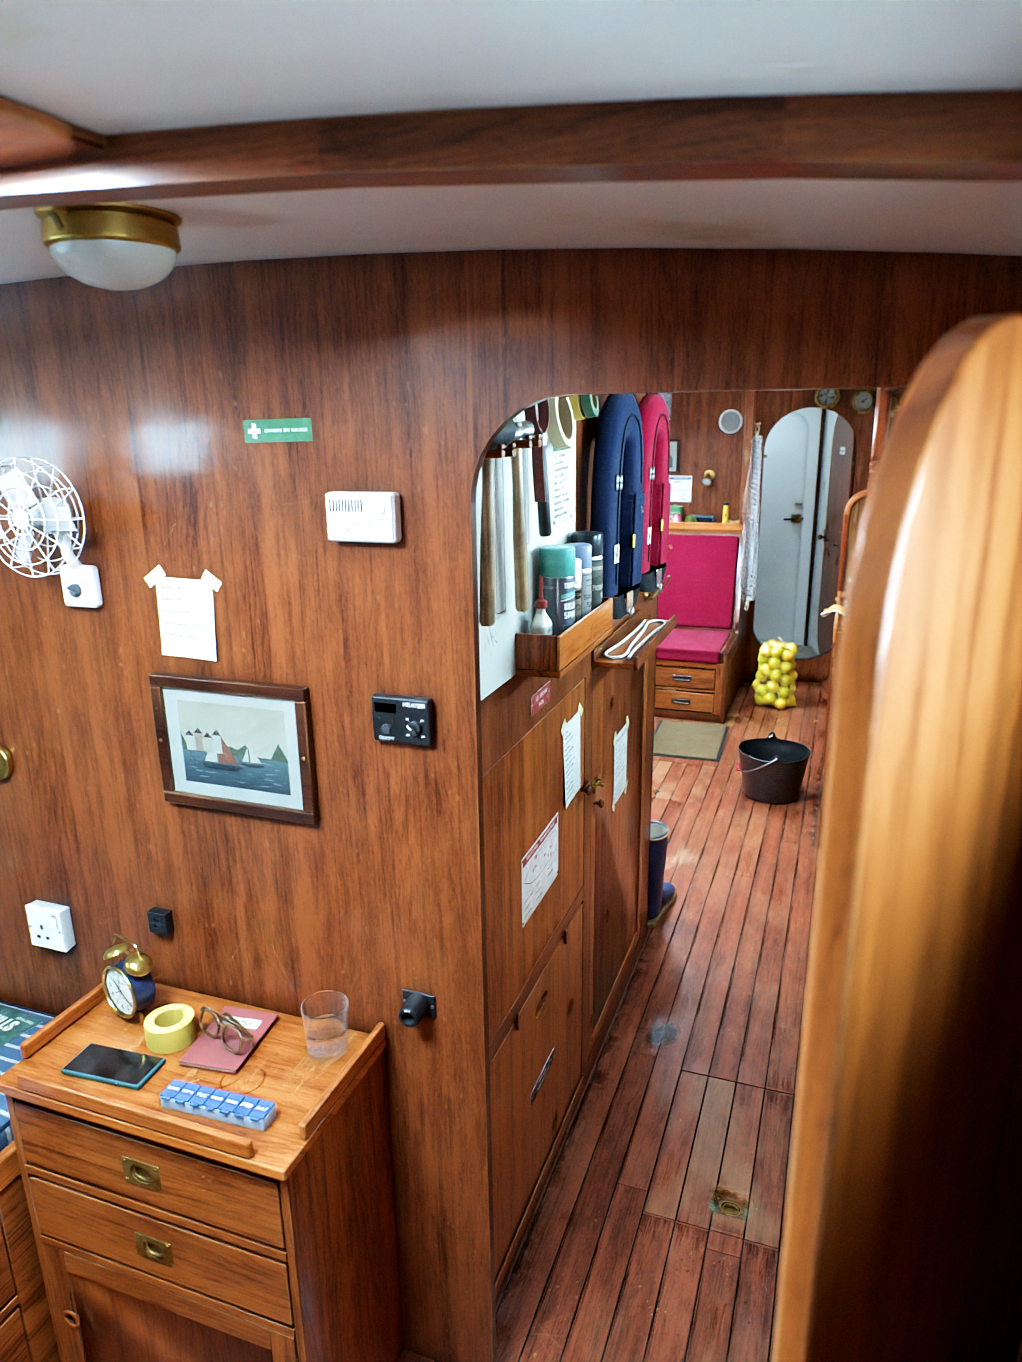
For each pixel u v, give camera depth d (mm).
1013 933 674
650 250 1085
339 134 622
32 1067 1495
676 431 6017
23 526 1390
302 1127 1326
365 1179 1541
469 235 1055
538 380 1173
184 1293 1458
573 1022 2272
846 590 371
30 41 504
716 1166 2190
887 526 361
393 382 1241
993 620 475
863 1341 552
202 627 1462
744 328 1073
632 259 1095
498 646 1506
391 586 1327
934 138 508
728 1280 1898
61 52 519
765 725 5311
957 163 509
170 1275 1458
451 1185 1607
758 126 536
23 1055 1509
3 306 1430
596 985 2507
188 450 1384
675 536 5823
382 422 1263
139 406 1393
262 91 574
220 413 1347
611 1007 2702
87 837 1686
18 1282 1573
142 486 1431
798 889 3467
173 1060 1507
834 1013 413
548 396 1174
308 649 1406
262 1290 1387
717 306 1077
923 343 1014
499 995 1706
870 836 390
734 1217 2049
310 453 1314
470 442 1227
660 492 2399
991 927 611
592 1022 2499
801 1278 459
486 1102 1531
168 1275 1460
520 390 1184
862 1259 513
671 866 3660
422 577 1306
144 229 936
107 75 555
